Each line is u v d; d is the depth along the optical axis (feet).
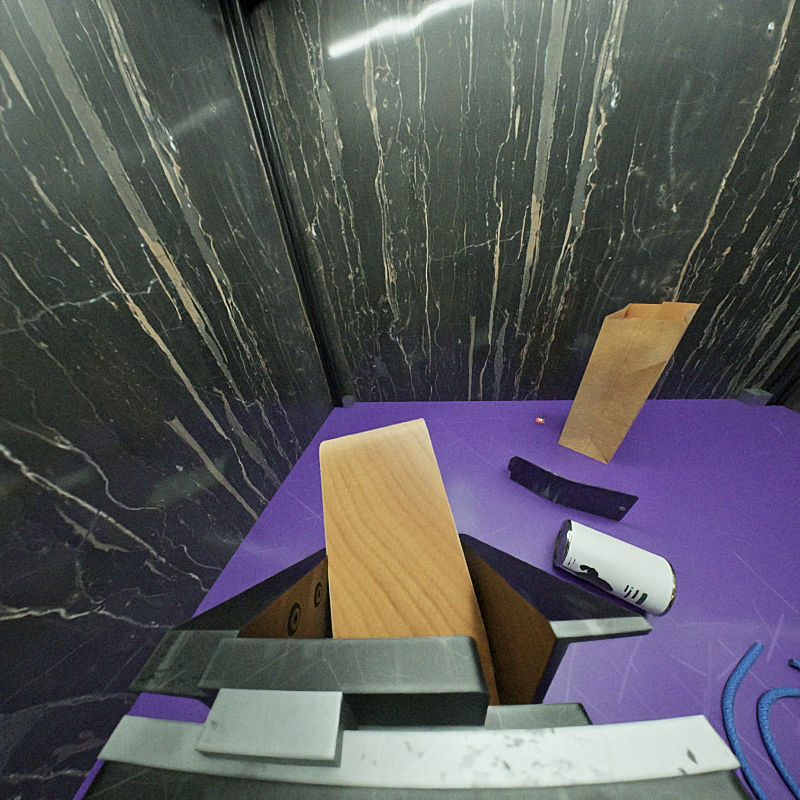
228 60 1.330
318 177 1.740
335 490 0.382
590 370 1.468
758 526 1.119
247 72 1.415
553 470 1.631
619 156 1.360
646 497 1.358
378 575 0.322
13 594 0.627
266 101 1.515
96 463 0.828
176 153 1.079
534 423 2.099
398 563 0.324
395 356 2.463
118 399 0.894
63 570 0.734
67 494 0.752
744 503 1.227
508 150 1.455
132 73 0.884
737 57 1.046
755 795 0.542
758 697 0.689
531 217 1.618
